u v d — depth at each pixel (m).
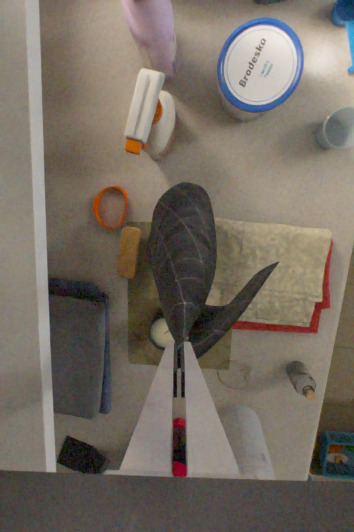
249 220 0.632
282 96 0.484
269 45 0.470
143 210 0.649
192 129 0.604
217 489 0.090
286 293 0.627
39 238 0.232
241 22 0.554
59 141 0.634
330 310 0.656
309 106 0.574
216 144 0.605
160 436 0.136
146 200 0.644
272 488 0.090
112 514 0.084
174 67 0.543
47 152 0.642
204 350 0.227
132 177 0.636
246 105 0.492
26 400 0.260
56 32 0.589
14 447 0.273
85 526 0.082
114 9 0.570
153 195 0.640
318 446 1.736
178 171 0.624
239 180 0.616
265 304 0.640
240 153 0.605
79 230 0.672
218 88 0.557
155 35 0.424
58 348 0.680
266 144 0.596
